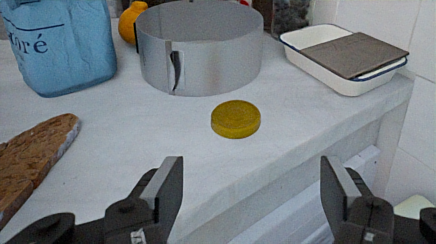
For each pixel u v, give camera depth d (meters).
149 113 0.436
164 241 0.081
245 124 0.404
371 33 0.590
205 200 0.324
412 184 0.595
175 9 0.601
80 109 0.438
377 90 0.515
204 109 0.448
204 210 0.327
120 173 0.346
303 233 0.532
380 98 0.496
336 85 0.496
